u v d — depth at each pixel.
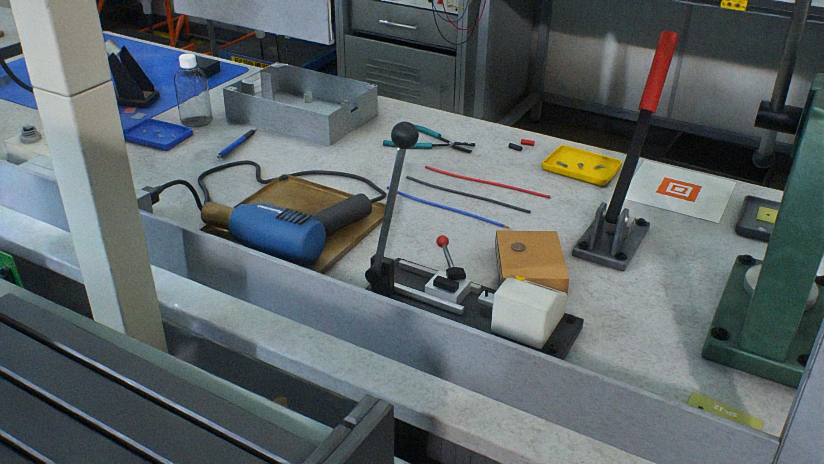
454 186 1.335
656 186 1.341
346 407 1.718
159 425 0.324
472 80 3.107
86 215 0.837
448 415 0.886
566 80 3.612
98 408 0.332
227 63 1.809
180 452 0.312
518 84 3.582
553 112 3.712
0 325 0.377
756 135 3.303
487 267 1.133
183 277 1.103
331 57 3.645
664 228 1.229
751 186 1.348
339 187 1.327
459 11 2.913
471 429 0.869
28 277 1.547
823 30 2.995
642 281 1.109
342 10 3.170
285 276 0.898
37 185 1.070
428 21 3.044
